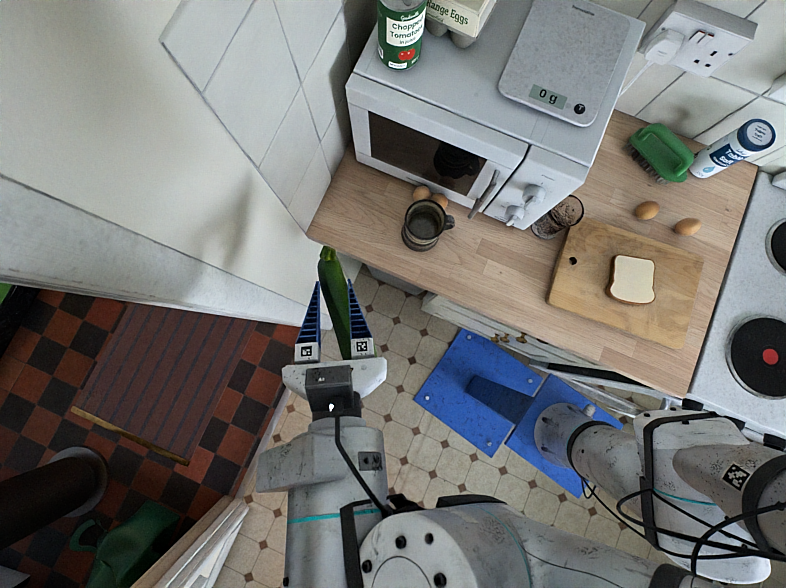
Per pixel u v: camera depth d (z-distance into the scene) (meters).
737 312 0.778
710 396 0.754
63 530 1.556
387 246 0.798
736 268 0.791
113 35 0.253
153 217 0.360
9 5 0.196
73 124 0.252
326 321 1.476
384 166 0.777
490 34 0.581
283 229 0.687
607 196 0.815
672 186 0.819
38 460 1.595
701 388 0.756
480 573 0.218
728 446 0.414
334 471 0.281
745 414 0.749
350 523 0.265
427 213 0.774
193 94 0.343
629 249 0.778
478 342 1.659
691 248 0.799
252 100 0.422
